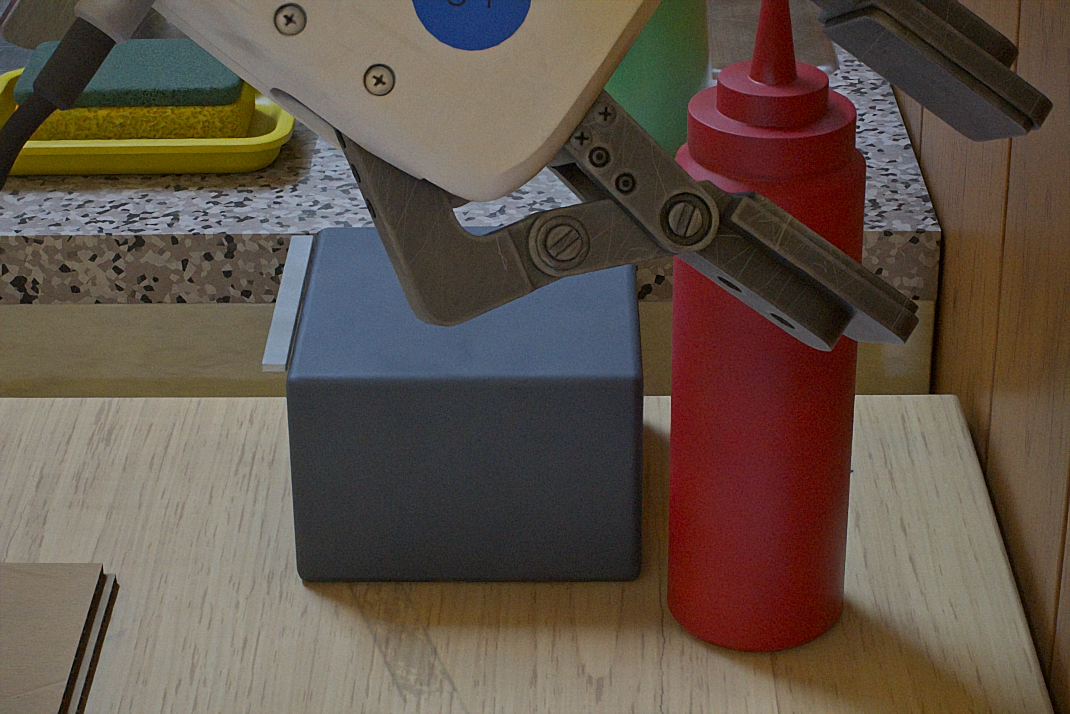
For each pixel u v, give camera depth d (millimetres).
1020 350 825
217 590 806
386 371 779
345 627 786
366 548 802
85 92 1035
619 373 778
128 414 916
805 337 461
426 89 423
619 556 803
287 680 759
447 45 423
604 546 801
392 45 421
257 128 1081
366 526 798
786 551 753
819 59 1155
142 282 998
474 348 793
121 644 777
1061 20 750
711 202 442
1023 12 813
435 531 799
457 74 424
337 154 1063
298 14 420
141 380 1017
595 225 444
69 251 992
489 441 785
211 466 880
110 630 784
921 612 791
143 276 997
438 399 778
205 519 847
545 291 831
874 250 991
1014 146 833
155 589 807
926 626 784
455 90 424
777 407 731
